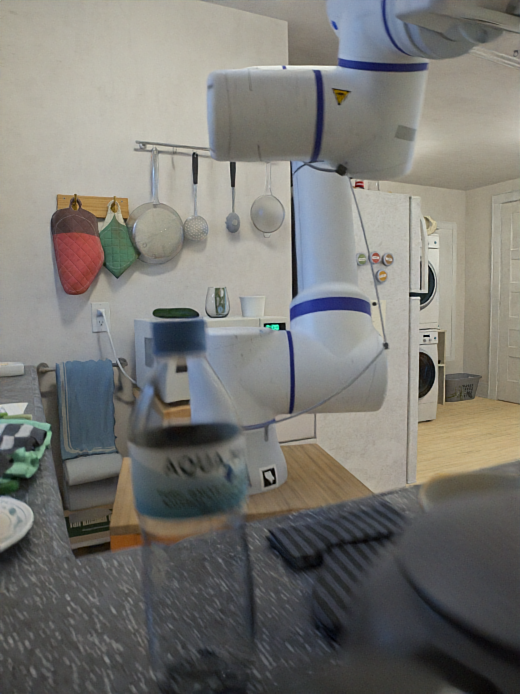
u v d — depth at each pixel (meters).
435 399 4.530
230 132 0.537
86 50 1.794
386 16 0.450
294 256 2.382
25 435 0.725
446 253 5.421
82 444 1.784
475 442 3.862
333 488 0.887
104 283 1.904
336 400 0.886
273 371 0.865
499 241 5.262
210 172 2.042
